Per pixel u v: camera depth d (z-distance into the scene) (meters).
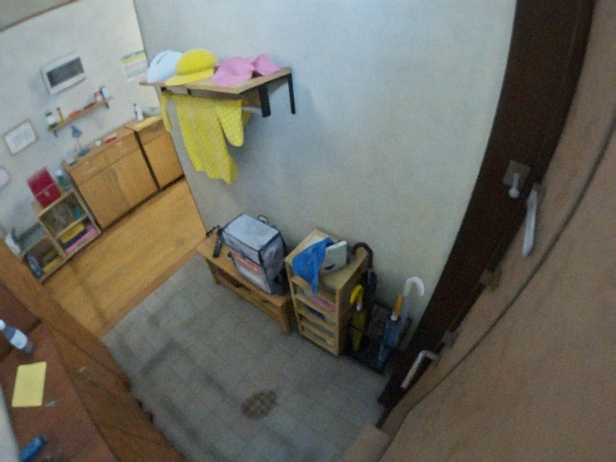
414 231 1.169
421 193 1.039
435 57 0.715
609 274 0.117
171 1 1.150
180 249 2.679
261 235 1.548
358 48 0.838
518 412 0.153
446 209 1.009
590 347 0.108
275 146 1.381
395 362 1.781
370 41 0.799
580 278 0.156
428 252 1.187
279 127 1.285
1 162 1.898
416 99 0.835
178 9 1.162
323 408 1.594
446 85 0.748
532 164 0.397
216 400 1.642
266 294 1.756
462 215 0.979
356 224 1.366
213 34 1.150
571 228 0.207
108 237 2.877
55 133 2.300
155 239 2.805
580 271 0.160
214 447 1.410
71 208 2.723
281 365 1.823
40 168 2.323
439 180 0.959
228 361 1.851
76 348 1.187
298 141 1.268
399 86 0.842
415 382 1.093
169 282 2.384
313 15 0.844
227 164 1.350
